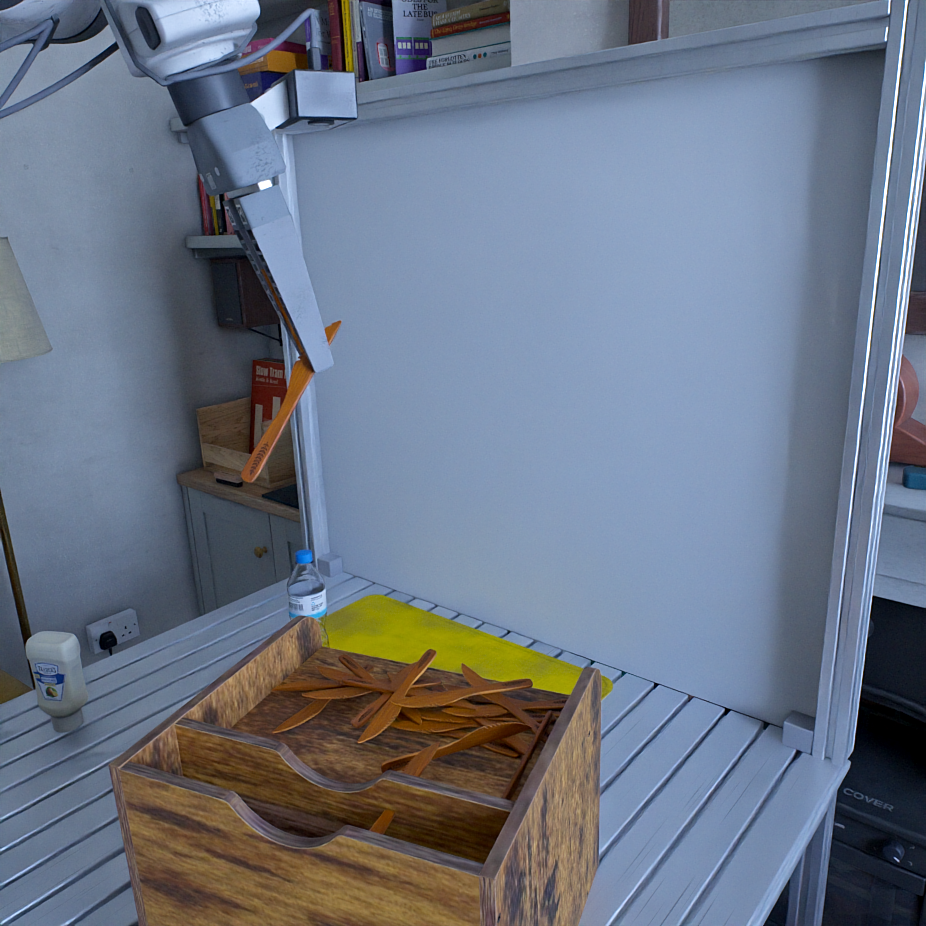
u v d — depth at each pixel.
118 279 2.332
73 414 2.296
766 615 1.113
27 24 0.545
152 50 0.510
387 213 1.377
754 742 1.131
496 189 1.224
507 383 1.302
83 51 2.160
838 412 0.987
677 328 1.093
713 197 1.019
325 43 2.043
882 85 0.841
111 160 2.263
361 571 1.666
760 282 1.008
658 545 1.196
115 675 1.341
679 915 0.844
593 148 1.107
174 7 0.474
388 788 0.670
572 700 0.763
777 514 1.068
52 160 2.145
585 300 1.173
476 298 1.300
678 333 1.094
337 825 0.706
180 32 0.481
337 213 1.454
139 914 0.743
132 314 2.381
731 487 1.100
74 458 2.318
